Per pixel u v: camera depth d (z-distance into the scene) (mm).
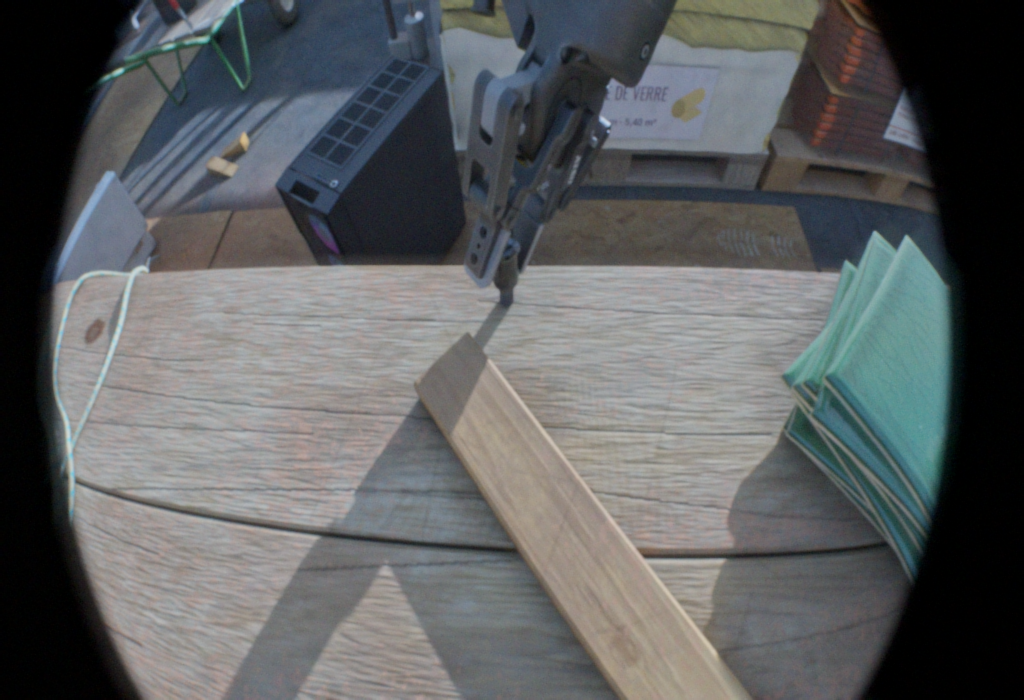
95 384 312
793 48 1110
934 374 203
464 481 259
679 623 201
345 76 2035
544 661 214
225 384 302
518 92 192
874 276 245
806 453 248
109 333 335
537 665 214
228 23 2545
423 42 1564
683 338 290
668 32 1145
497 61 1235
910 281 232
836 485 238
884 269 247
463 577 235
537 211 281
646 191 1531
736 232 1409
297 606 233
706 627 214
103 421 295
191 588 239
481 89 188
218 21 1817
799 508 235
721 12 1078
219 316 330
